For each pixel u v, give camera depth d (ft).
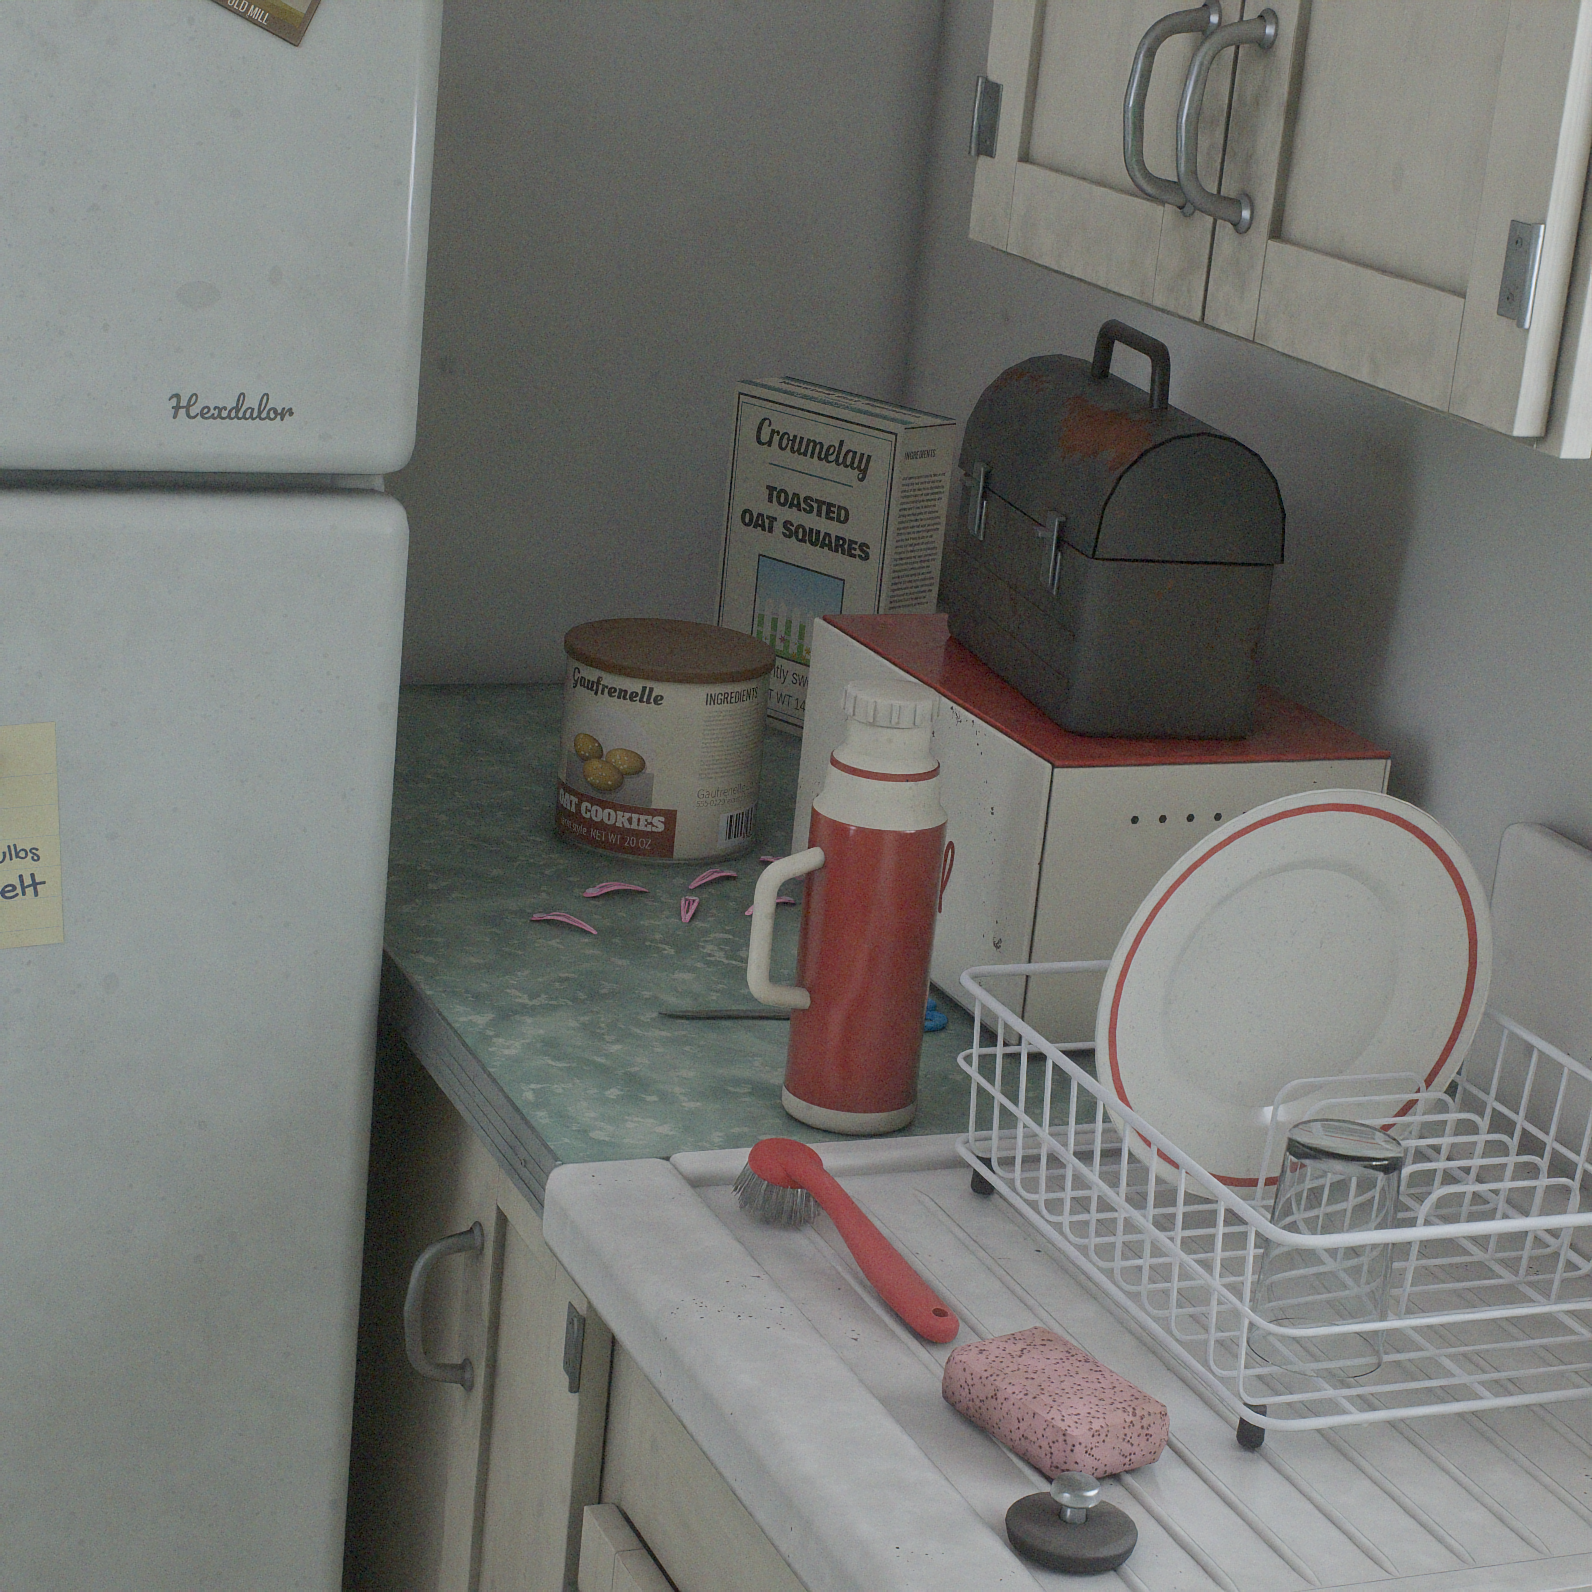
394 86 6.489
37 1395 7.030
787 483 9.151
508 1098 6.552
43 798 6.648
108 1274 7.008
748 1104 6.651
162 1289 7.065
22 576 6.501
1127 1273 6.097
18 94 6.229
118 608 6.592
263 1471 7.285
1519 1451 5.552
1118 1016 6.019
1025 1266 6.084
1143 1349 5.800
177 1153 6.985
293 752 6.818
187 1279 7.080
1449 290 5.359
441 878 7.807
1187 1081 6.170
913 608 9.059
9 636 6.527
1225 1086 6.217
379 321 6.617
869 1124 6.532
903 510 8.922
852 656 7.650
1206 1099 6.200
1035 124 6.663
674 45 9.146
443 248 9.072
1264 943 6.133
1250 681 7.068
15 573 6.494
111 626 6.597
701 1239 5.967
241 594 6.677
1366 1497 5.358
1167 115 6.178
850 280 9.547
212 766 6.762
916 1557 4.960
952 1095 6.802
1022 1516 5.088
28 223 6.306
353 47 6.437
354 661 6.809
